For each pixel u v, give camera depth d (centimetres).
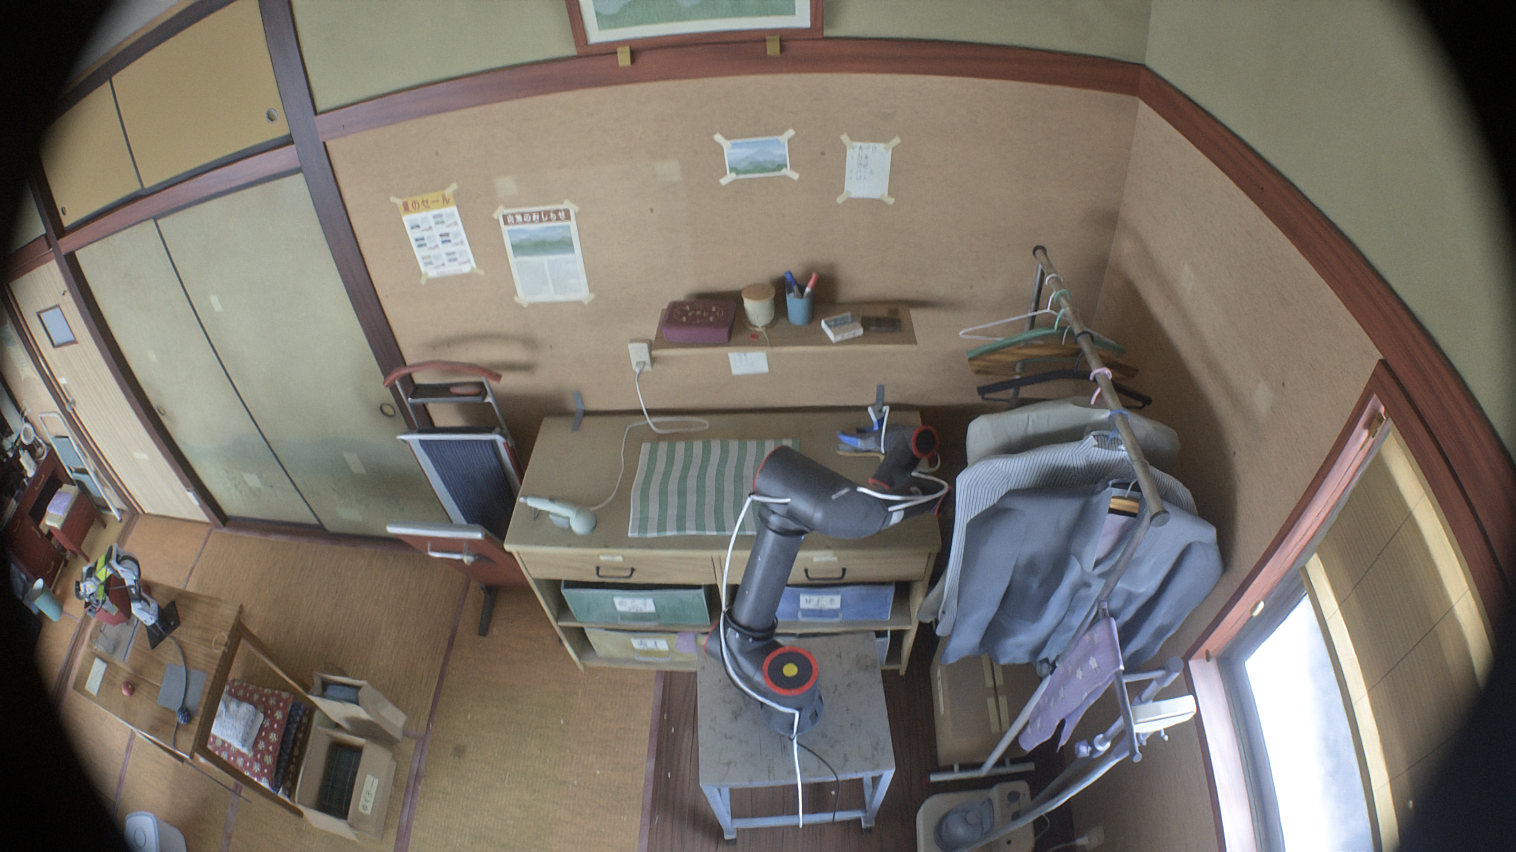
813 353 200.9
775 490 134.6
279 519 282.8
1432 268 56.1
